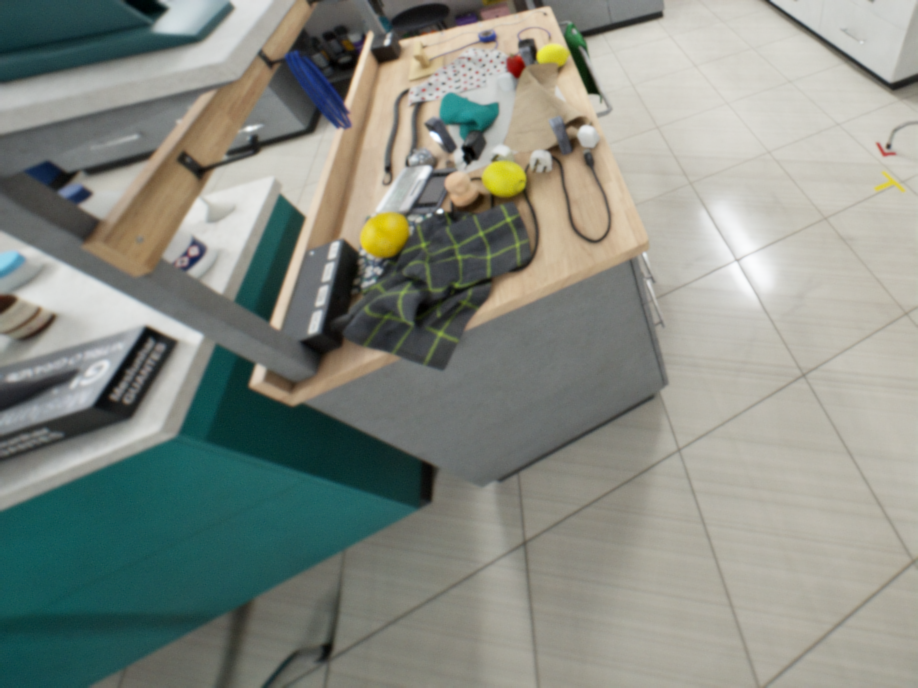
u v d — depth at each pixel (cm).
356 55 280.9
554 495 116.8
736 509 112.6
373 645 98.1
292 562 97.6
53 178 218.3
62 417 56.3
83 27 37.2
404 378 72.6
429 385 76.8
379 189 92.6
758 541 107.8
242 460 70.6
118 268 43.3
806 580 102.2
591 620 99.2
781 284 160.1
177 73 35.5
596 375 104.0
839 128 225.1
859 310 151.0
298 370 61.8
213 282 77.1
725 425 127.0
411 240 78.4
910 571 102.4
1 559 60.8
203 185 53.3
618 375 109.5
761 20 323.3
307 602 103.9
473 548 109.6
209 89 39.0
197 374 66.8
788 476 117.2
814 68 269.7
